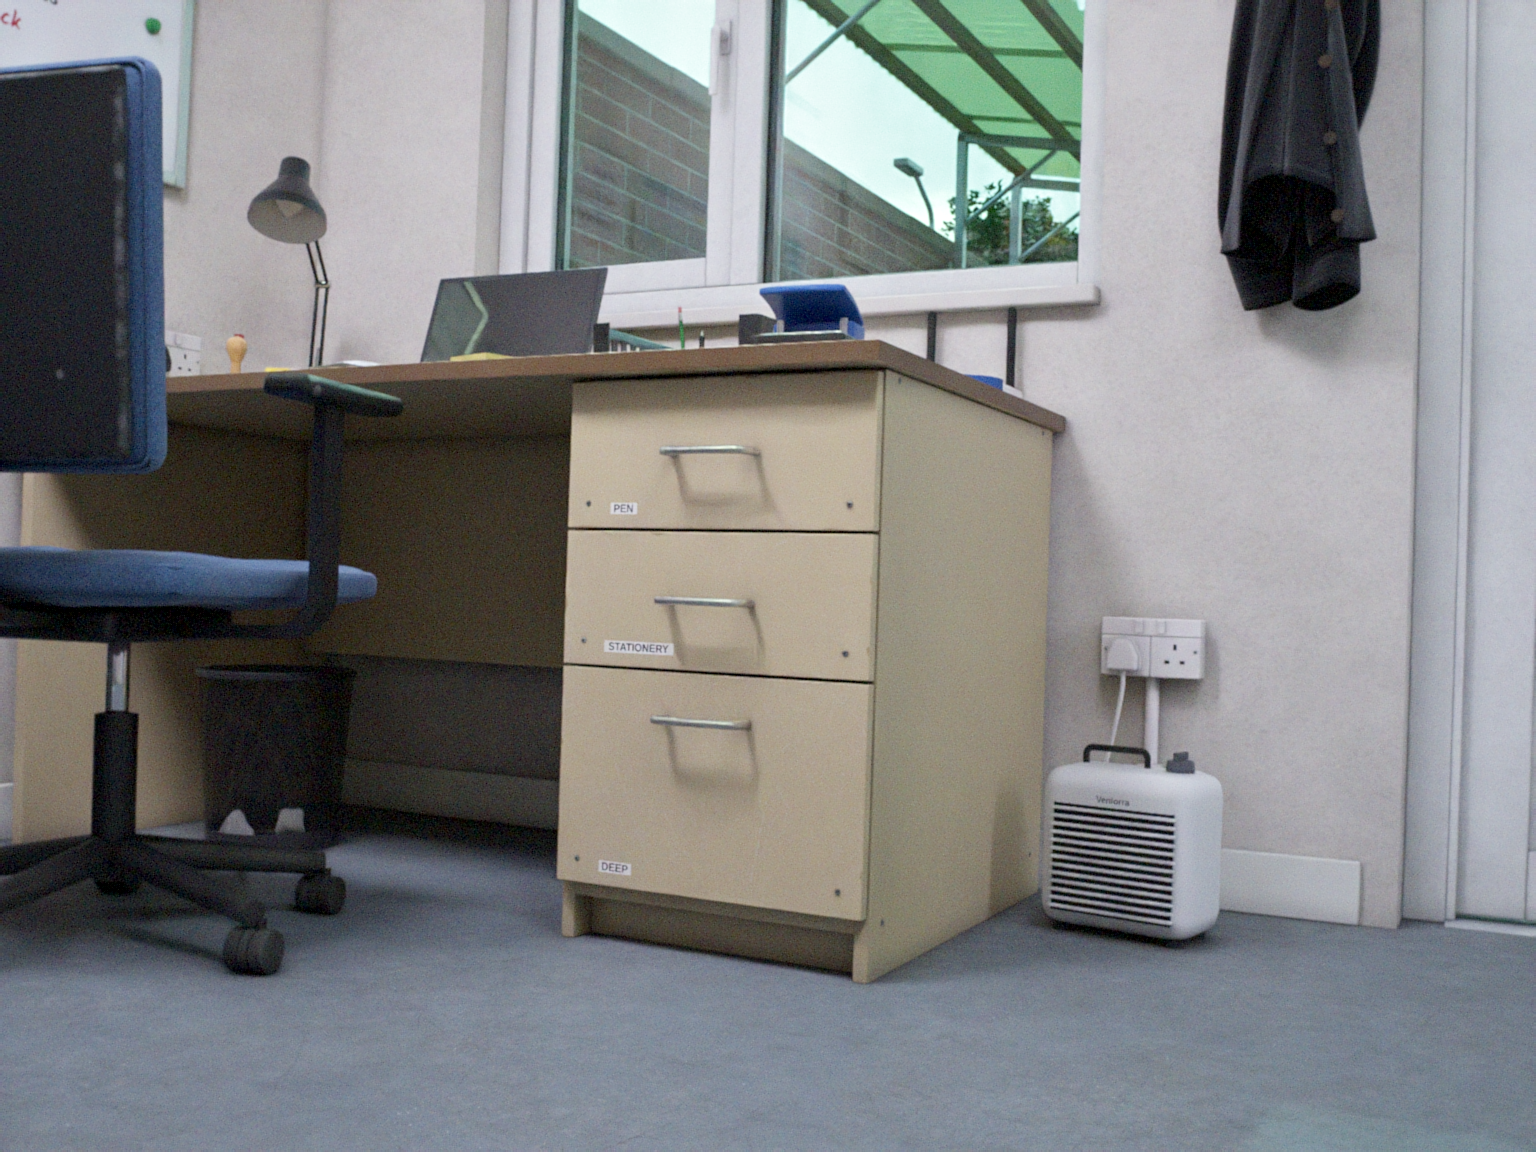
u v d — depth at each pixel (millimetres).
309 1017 1533
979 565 2051
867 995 1695
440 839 2628
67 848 1830
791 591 1779
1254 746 2220
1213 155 2265
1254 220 2110
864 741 1733
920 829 1882
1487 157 2180
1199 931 1985
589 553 1909
